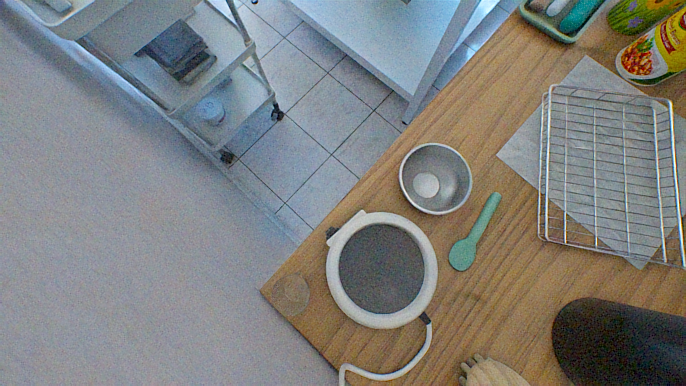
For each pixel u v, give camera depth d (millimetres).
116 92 814
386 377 315
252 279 372
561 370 325
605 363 270
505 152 385
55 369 114
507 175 379
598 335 283
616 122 397
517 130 393
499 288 345
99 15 520
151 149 545
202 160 1032
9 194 174
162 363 152
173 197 401
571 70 417
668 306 344
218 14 895
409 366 318
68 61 668
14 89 309
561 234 361
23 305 125
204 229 389
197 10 898
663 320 256
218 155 1281
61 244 169
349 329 332
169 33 764
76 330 132
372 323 284
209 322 214
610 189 370
